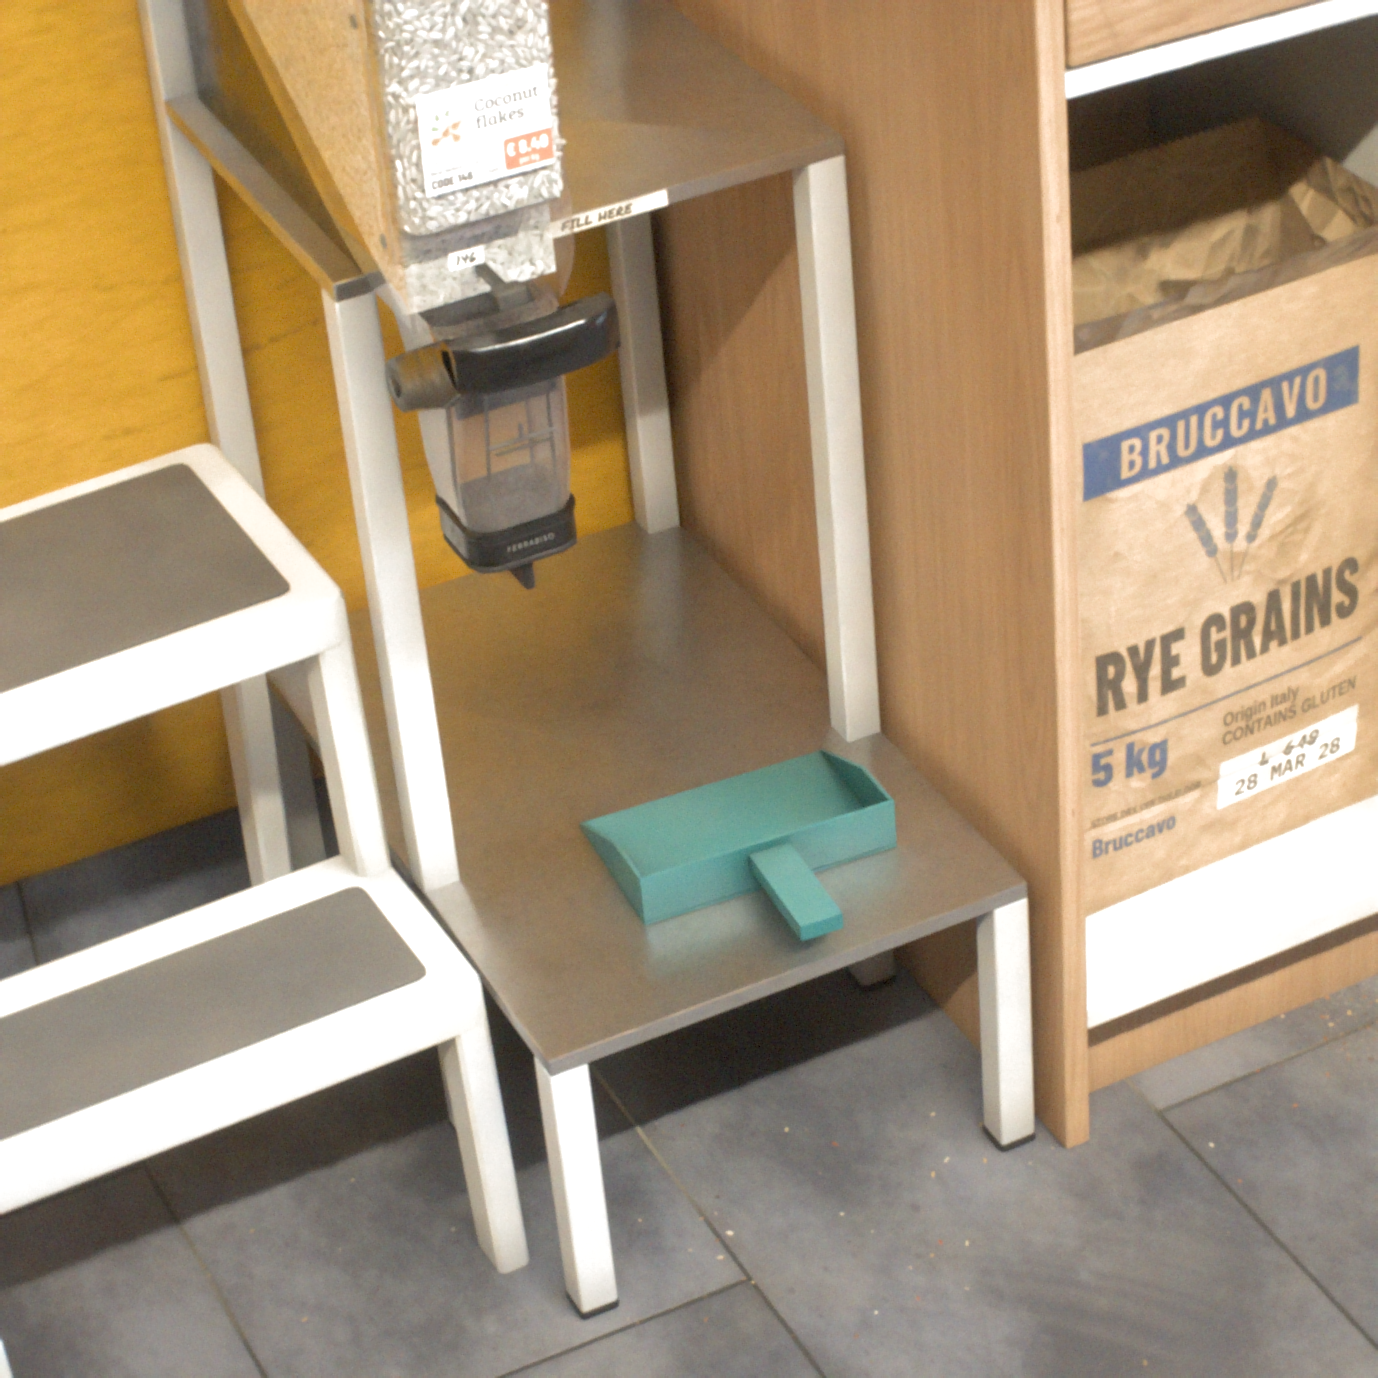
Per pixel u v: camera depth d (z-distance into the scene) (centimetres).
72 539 220.6
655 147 210.4
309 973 215.5
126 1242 229.9
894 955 247.9
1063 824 215.6
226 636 210.7
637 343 247.5
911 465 219.1
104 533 220.8
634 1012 212.1
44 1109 206.7
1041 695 212.1
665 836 225.7
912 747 233.1
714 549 255.6
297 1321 222.8
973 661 219.8
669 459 253.6
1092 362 210.4
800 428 233.6
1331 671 231.9
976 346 205.3
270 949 217.7
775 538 243.9
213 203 227.4
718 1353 217.7
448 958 216.0
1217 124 237.0
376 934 218.1
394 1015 212.1
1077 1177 228.2
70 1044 211.5
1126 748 226.0
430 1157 234.7
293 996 213.7
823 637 241.5
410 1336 220.9
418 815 220.2
